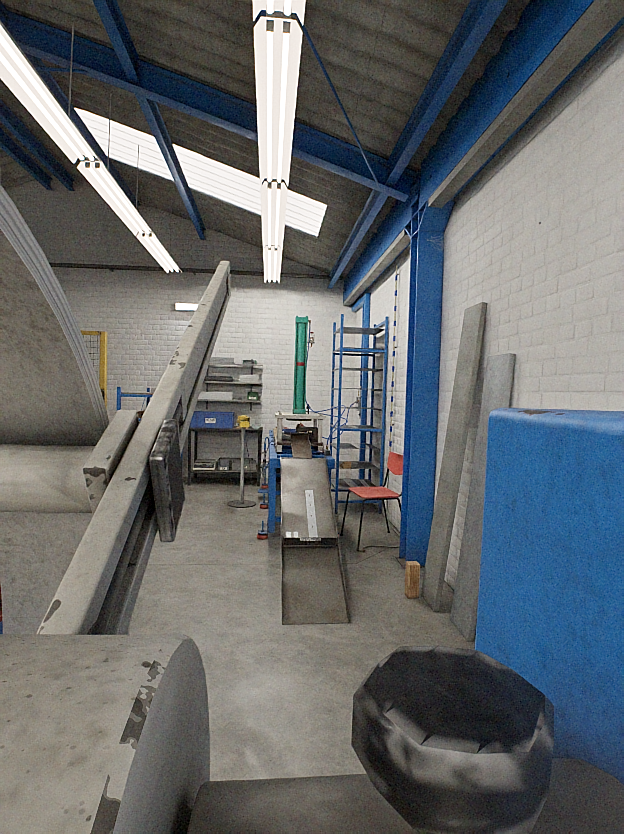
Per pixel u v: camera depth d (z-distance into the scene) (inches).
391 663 4.07
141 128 171.34
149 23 111.78
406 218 146.90
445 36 89.20
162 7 104.96
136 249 263.26
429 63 96.94
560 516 5.58
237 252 268.98
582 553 5.15
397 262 187.34
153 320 266.30
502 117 84.93
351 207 179.57
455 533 123.24
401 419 177.11
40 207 256.70
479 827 2.96
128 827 2.62
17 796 2.56
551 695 5.59
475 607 96.68
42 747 2.87
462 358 114.62
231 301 270.12
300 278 273.33
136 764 2.90
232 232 258.25
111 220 261.11
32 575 11.68
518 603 6.45
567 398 77.71
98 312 263.10
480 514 98.62
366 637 98.09
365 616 107.59
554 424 5.78
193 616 104.94
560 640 5.48
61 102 161.11
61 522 11.39
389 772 3.23
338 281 275.64
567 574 5.40
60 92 158.80
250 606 110.99
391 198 160.68
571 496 5.39
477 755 3.00
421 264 135.19
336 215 187.93
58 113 105.55
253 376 261.65
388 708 3.46
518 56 78.66
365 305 237.02
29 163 232.58
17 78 92.41
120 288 263.53
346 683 81.89
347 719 72.47
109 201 157.52
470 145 98.86
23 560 11.59
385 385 199.53
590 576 5.01
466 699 3.58
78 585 6.50
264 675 83.57
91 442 10.40
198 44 113.43
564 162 79.12
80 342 9.01
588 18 60.31
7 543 11.43
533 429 6.23
